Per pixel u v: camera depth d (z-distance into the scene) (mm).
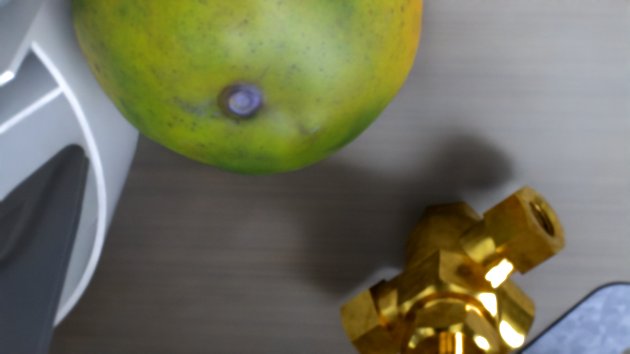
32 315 140
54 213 156
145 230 405
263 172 319
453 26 358
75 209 160
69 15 339
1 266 141
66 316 427
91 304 423
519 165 380
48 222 154
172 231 404
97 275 417
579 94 366
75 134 382
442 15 356
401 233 397
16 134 383
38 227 151
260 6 287
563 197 385
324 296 413
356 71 301
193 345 429
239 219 400
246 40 290
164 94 301
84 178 168
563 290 404
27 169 390
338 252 403
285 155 311
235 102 300
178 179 394
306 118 304
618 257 395
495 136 376
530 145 376
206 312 421
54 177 162
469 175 384
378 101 314
